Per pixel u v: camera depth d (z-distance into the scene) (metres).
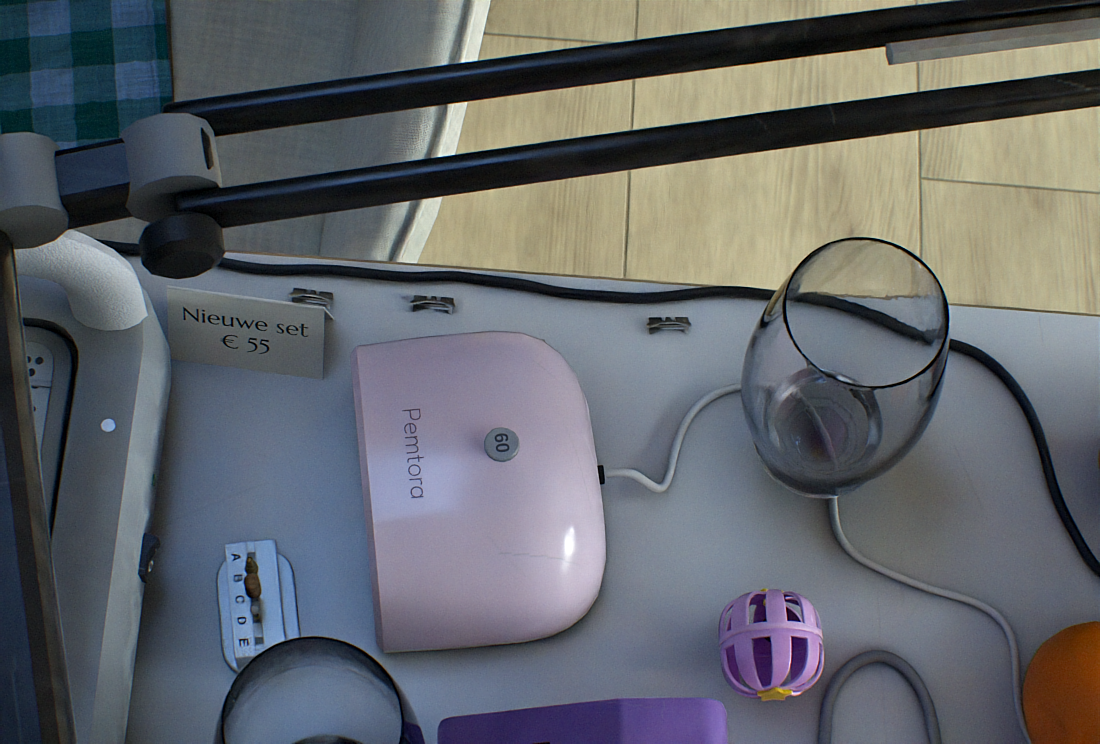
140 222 1.379
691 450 1.039
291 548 1.010
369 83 0.623
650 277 1.927
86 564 0.937
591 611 1.005
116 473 0.955
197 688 0.982
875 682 0.998
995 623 1.011
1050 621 1.013
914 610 1.012
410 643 0.981
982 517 1.032
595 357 1.056
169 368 1.013
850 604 1.012
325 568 1.007
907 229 1.958
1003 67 2.031
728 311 1.069
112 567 0.937
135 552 0.955
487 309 1.063
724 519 1.026
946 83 2.021
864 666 1.000
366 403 0.976
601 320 1.064
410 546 0.952
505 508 0.958
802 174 1.975
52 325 0.989
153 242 0.595
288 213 0.612
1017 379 1.061
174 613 0.995
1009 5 0.652
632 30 2.027
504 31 2.020
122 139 0.609
